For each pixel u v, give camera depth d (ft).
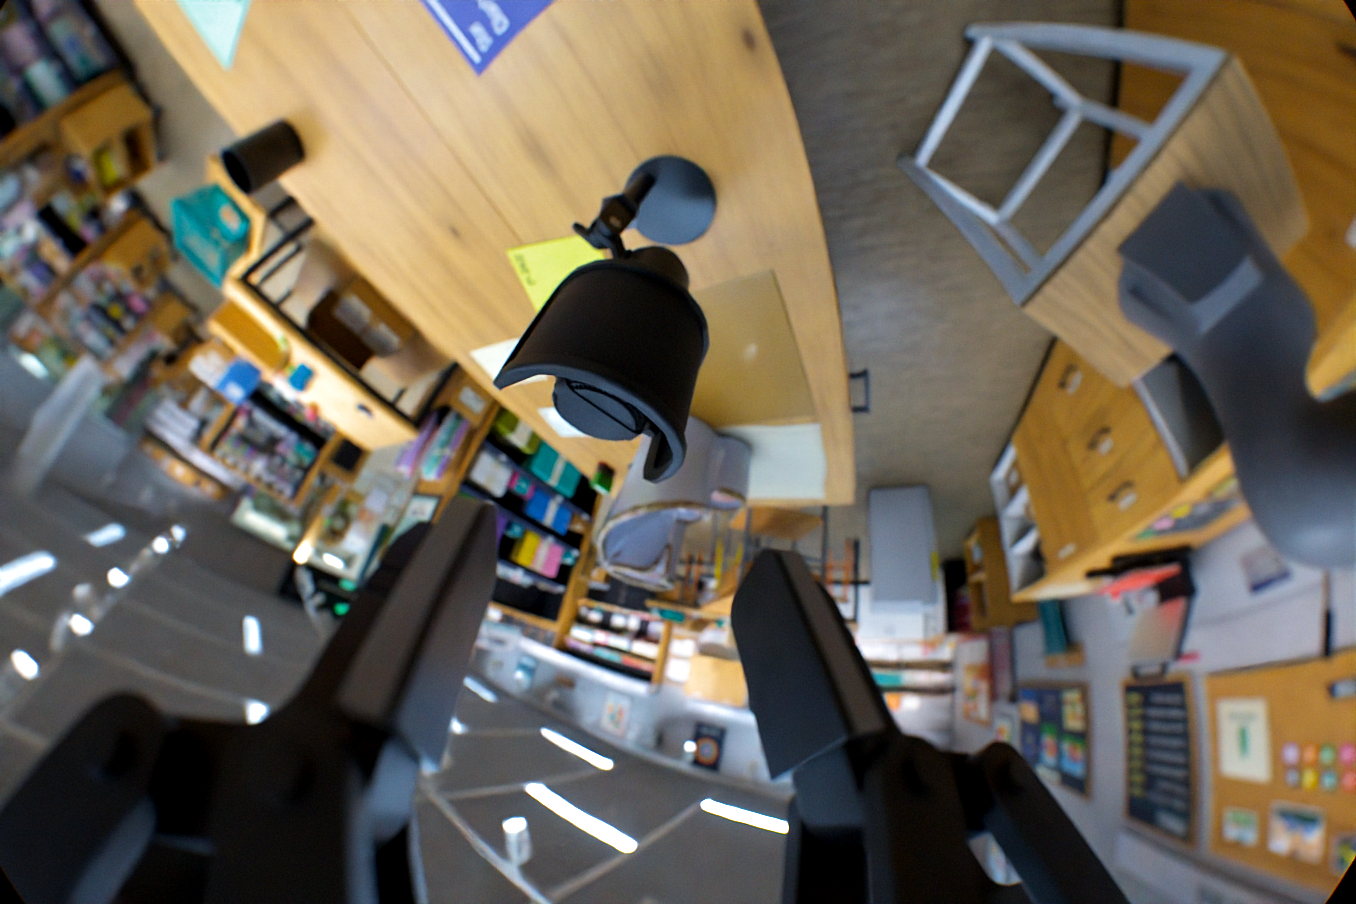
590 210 1.145
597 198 1.101
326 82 0.669
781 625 0.175
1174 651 1.504
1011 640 7.240
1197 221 0.426
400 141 0.919
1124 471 2.127
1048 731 4.390
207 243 2.539
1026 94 1.616
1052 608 5.167
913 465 6.841
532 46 0.672
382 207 1.175
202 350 2.495
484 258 1.390
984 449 5.808
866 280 3.876
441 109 0.829
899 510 7.342
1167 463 1.541
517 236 1.280
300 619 14.909
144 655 3.376
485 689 20.558
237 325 2.769
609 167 0.998
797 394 1.749
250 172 0.699
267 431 6.948
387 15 0.527
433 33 0.607
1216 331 0.470
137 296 4.747
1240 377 0.386
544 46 0.673
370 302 4.424
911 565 6.552
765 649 0.183
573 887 5.032
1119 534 2.169
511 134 0.916
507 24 0.607
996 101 1.799
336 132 0.850
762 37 0.602
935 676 12.164
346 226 1.264
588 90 0.786
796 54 2.099
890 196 2.954
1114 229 0.756
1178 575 1.901
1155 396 1.730
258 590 14.428
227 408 5.482
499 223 1.230
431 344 5.507
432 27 0.590
